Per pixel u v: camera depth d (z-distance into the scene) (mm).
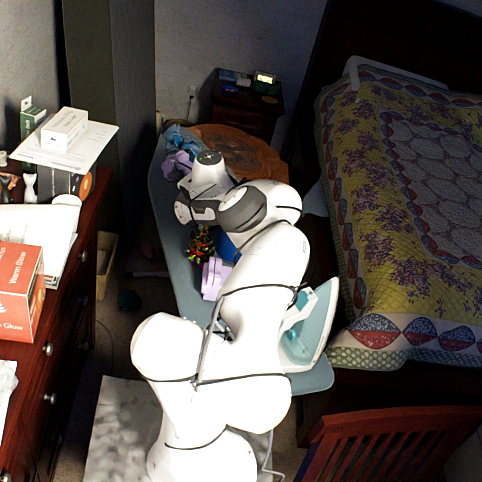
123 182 2281
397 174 2190
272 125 2913
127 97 2206
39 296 1033
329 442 1011
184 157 1772
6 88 1663
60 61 2230
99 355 2041
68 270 1186
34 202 1315
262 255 789
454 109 2795
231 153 2594
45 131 1210
